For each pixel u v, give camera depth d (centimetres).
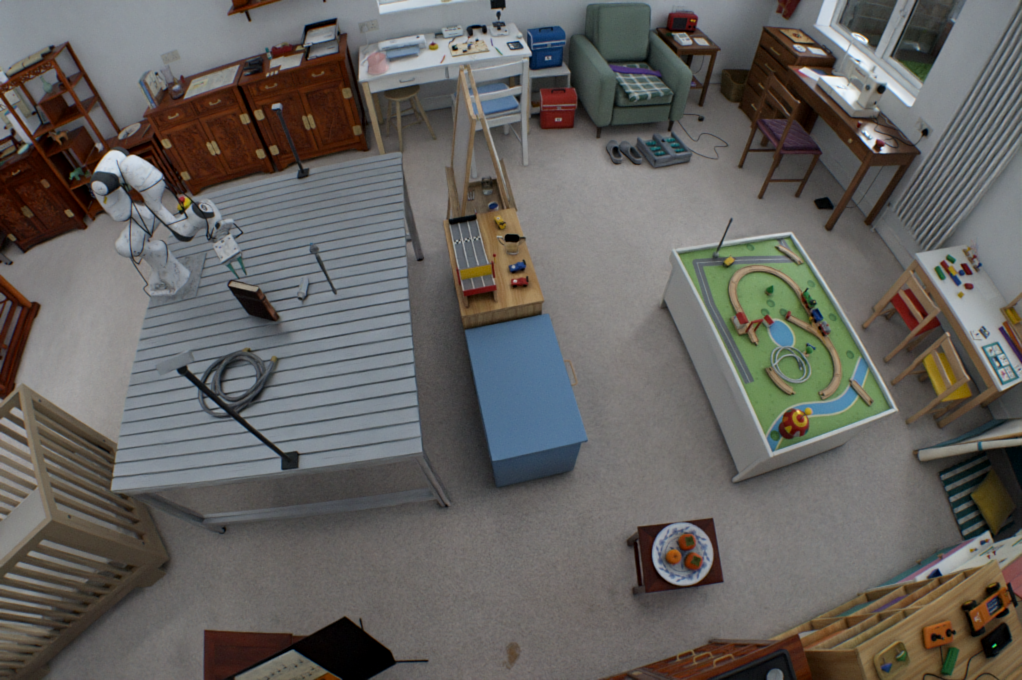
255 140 333.1
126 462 157.0
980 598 114.1
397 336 183.1
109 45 262.2
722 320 227.4
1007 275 219.1
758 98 371.6
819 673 131.5
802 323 224.7
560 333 279.3
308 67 297.1
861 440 240.3
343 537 221.7
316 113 331.0
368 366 176.6
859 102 274.0
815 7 312.8
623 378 264.1
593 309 287.4
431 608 205.3
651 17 360.5
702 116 393.2
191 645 190.0
